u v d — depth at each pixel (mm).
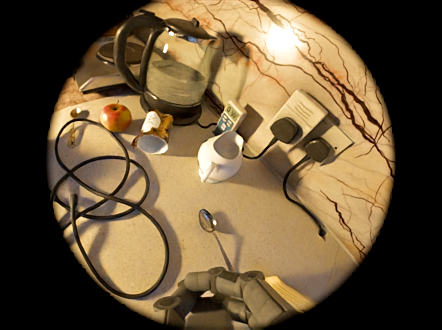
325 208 364
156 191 273
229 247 264
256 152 439
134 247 210
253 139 427
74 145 253
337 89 254
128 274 187
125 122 287
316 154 299
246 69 355
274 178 414
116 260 191
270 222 327
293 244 316
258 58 325
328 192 344
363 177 279
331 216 360
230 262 249
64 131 260
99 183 240
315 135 307
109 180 250
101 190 235
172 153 334
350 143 267
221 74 407
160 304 88
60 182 203
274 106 350
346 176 303
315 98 286
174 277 207
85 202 215
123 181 252
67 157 238
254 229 303
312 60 260
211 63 412
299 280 271
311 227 363
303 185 382
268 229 315
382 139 231
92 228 200
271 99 348
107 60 344
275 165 415
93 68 315
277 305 61
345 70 231
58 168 220
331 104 271
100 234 200
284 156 386
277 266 274
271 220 331
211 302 109
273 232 315
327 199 352
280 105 340
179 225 255
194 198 293
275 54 298
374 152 249
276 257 284
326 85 263
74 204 194
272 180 406
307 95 267
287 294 201
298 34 253
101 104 334
